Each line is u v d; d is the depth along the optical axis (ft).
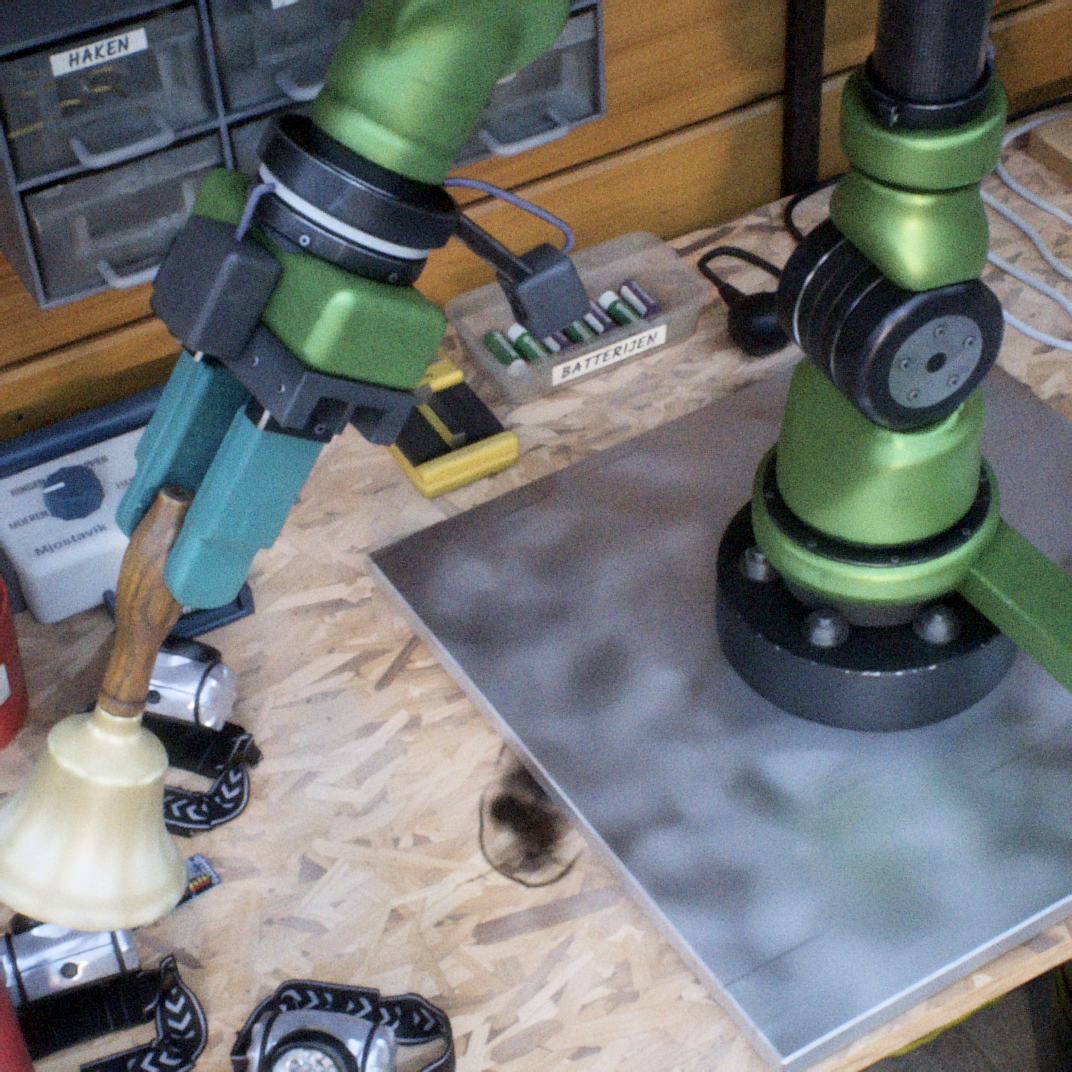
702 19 4.859
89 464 4.391
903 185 3.340
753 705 3.971
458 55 2.278
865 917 3.615
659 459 4.478
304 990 3.601
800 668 3.859
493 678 4.050
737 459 4.467
